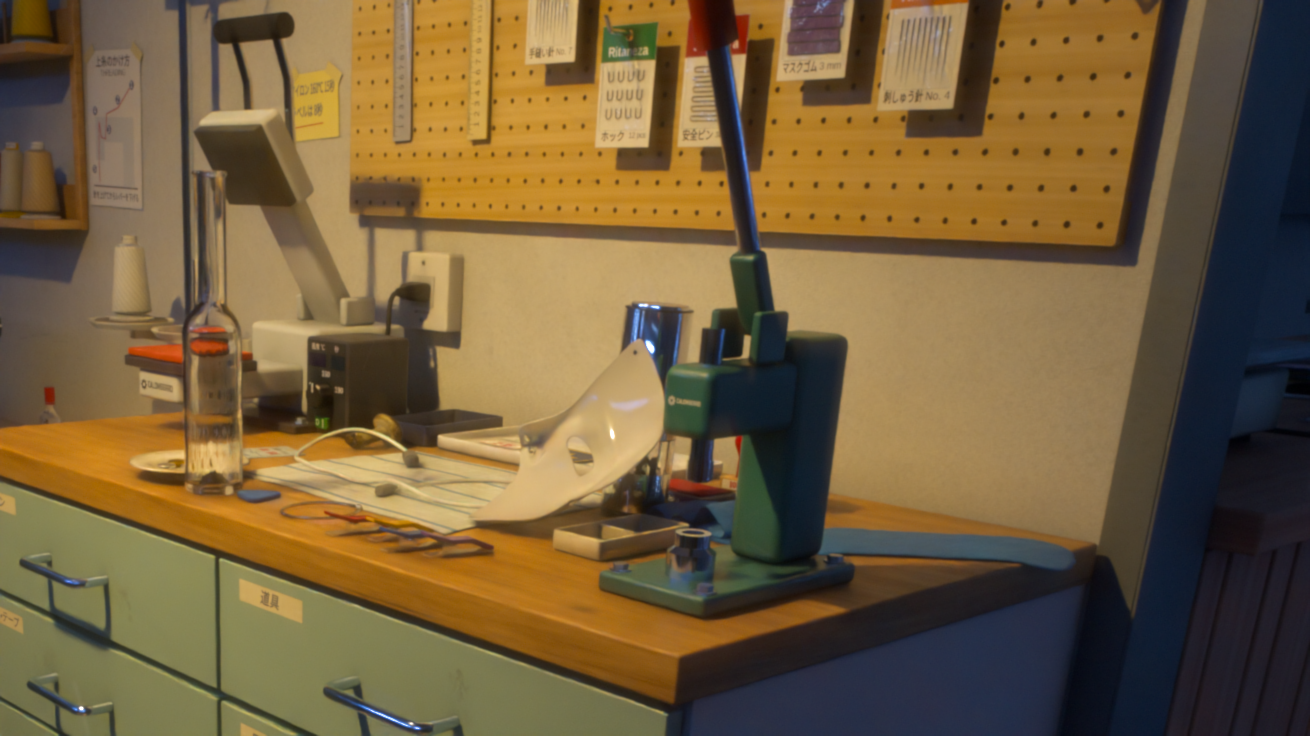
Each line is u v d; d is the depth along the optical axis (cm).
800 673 94.7
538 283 156.4
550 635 93.4
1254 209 108.1
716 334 91.6
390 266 173.8
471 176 158.3
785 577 97.5
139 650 135.7
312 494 128.0
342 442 154.0
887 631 99.1
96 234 223.4
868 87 121.6
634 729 90.1
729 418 92.5
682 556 95.9
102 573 138.2
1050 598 113.5
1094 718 119.3
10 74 233.6
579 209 147.8
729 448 141.8
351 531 114.6
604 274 149.3
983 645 108.9
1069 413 116.1
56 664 149.6
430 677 104.1
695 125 132.2
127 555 133.9
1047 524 119.3
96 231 223.2
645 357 115.8
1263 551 119.0
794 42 122.9
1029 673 114.9
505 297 160.5
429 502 125.0
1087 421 115.2
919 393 125.5
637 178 141.5
